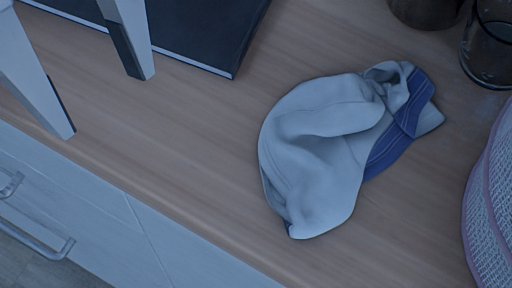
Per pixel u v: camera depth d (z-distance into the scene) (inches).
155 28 23.45
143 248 34.43
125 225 32.39
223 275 30.00
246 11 23.53
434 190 21.78
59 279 55.83
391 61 22.33
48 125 16.23
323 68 23.22
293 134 22.09
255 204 21.85
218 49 23.12
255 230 21.59
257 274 26.86
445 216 21.51
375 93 21.70
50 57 23.71
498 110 22.54
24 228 51.78
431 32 23.49
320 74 23.16
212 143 22.53
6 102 23.25
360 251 21.27
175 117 22.86
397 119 22.33
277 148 21.94
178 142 22.59
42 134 22.95
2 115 23.66
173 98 23.08
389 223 21.51
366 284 20.95
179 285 37.24
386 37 23.49
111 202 30.16
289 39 23.60
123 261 40.49
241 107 22.89
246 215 21.75
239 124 22.70
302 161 21.80
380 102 21.55
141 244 33.92
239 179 22.12
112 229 34.73
